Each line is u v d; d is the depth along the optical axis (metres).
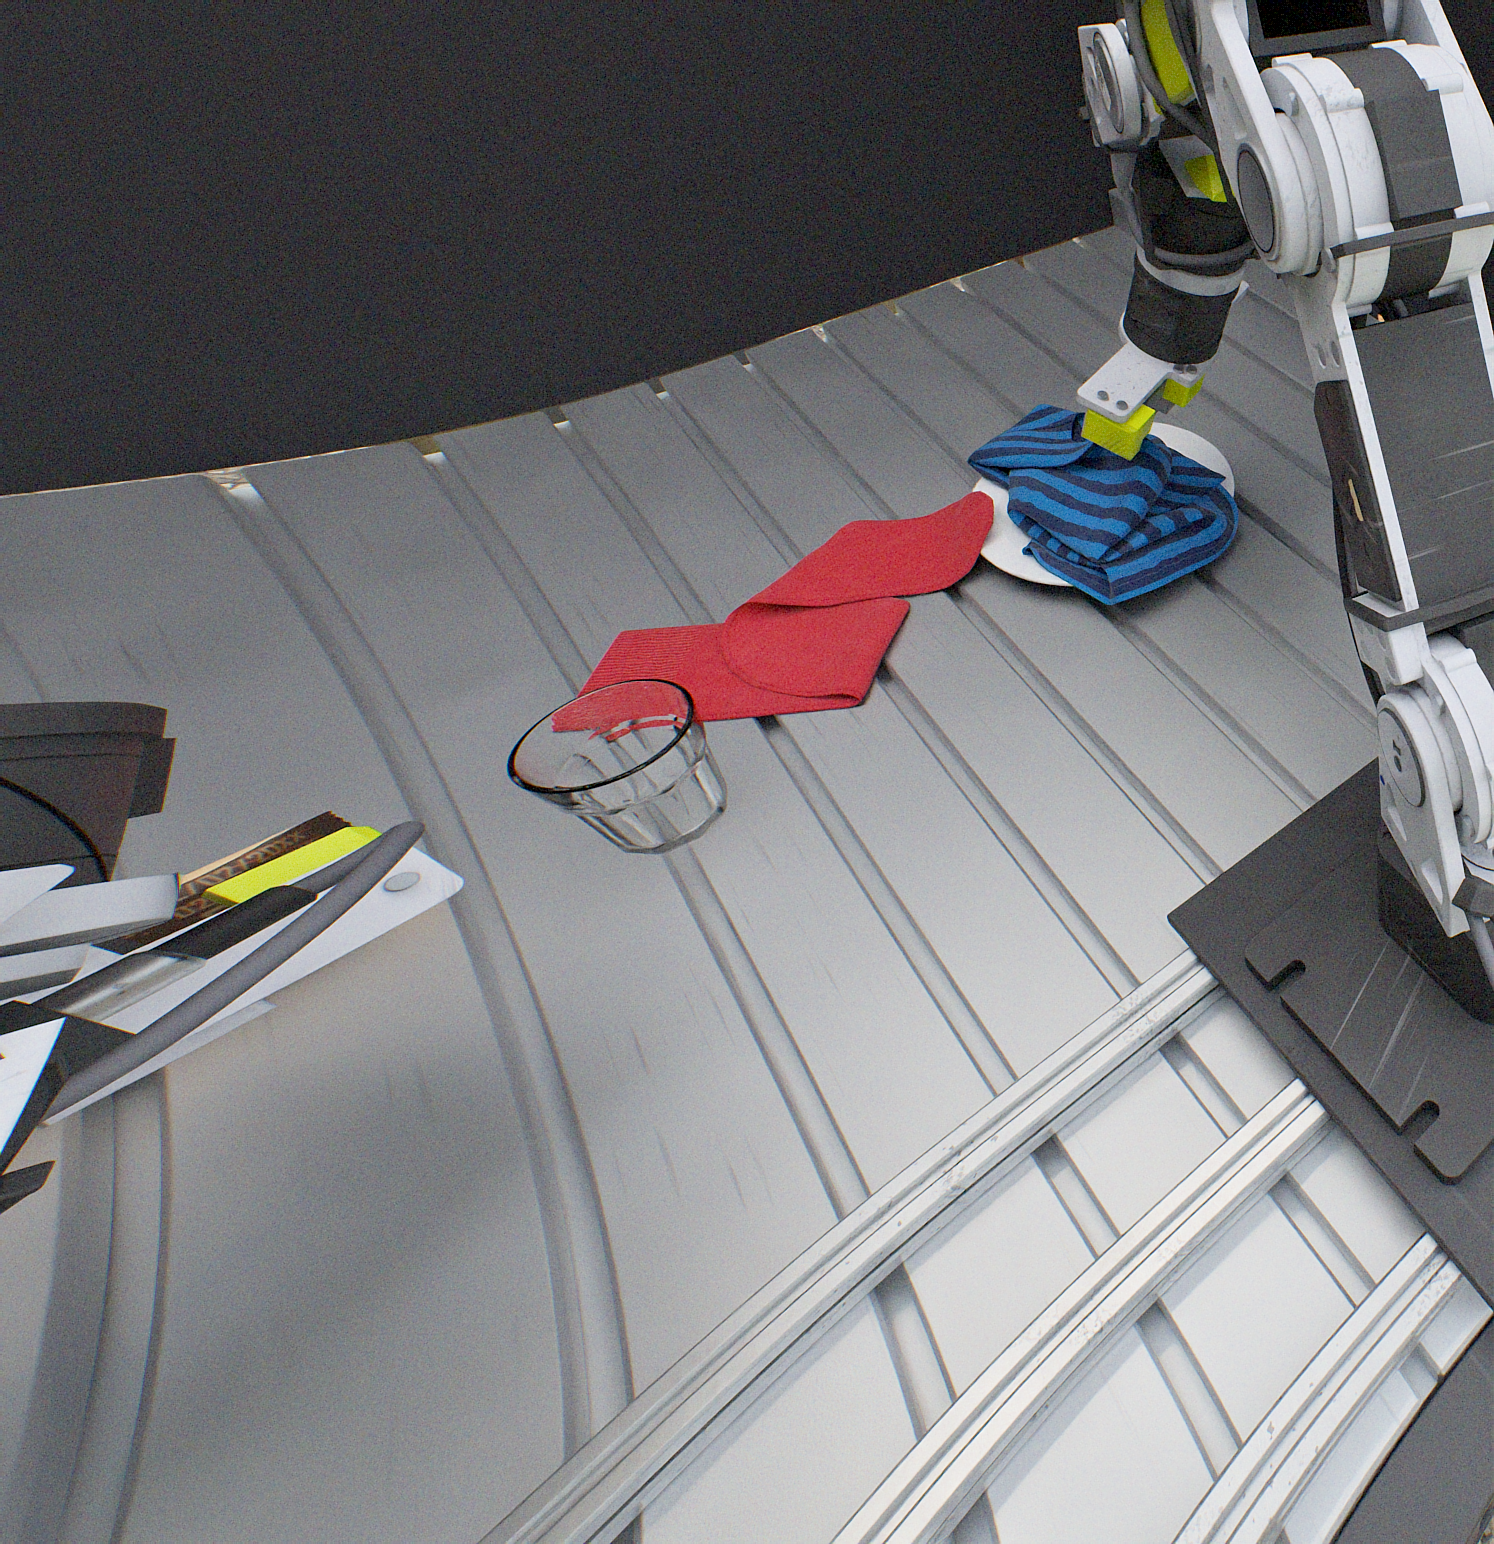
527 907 0.519
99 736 0.328
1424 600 0.382
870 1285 0.406
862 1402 0.389
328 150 0.697
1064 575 0.662
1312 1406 0.371
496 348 0.771
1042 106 0.944
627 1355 0.405
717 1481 0.383
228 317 0.712
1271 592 0.682
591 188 0.760
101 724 0.327
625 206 0.776
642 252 0.794
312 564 0.684
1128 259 1.000
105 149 0.673
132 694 0.616
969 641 0.645
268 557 0.688
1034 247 1.003
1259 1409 0.384
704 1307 0.410
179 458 0.733
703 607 0.662
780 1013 0.480
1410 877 0.432
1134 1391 0.387
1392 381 0.368
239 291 0.708
